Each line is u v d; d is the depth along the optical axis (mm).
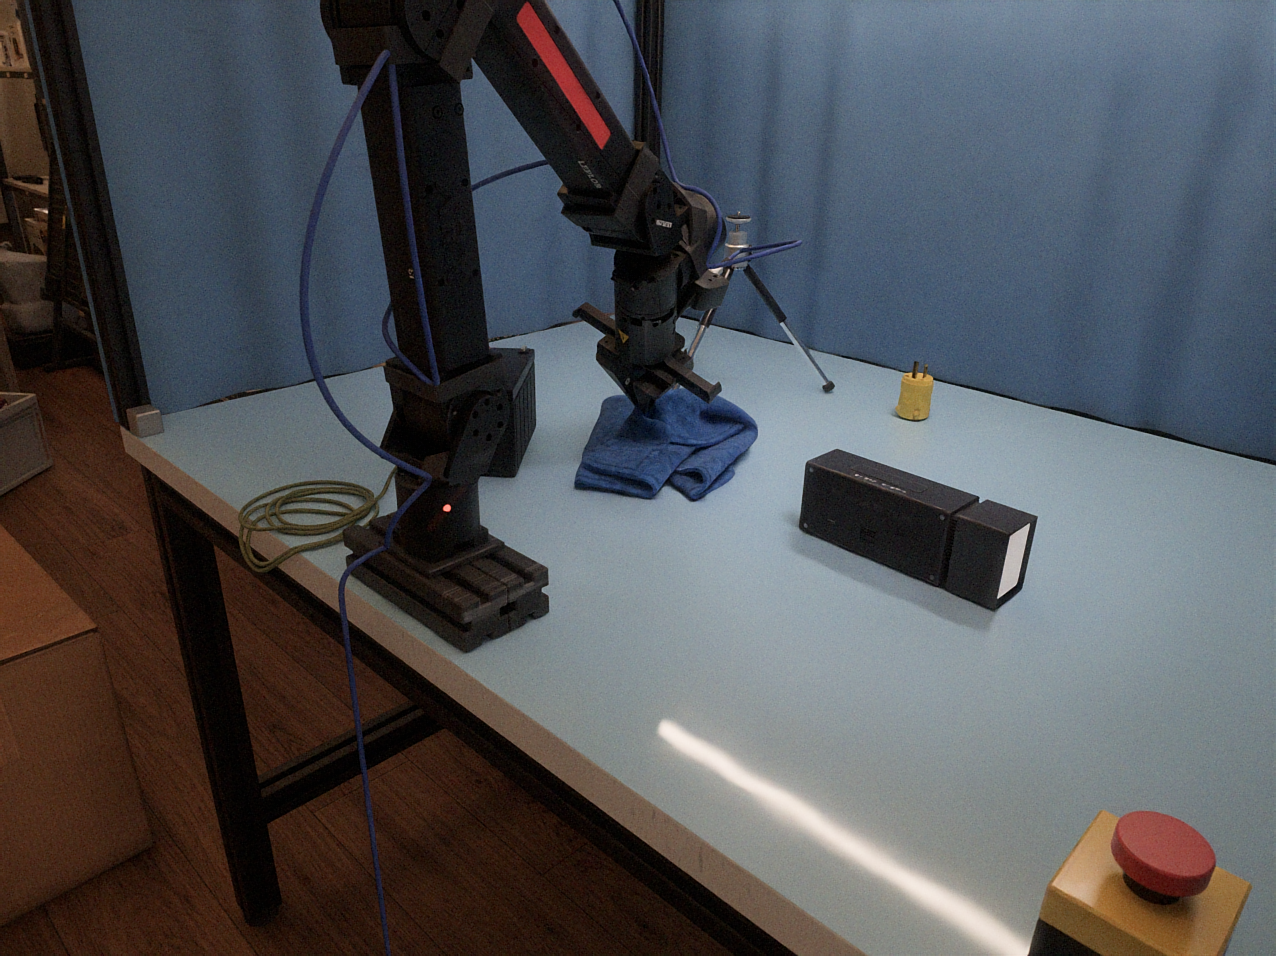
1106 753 575
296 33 1076
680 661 656
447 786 1631
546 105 650
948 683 638
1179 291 1053
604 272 1563
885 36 1204
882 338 1332
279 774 1331
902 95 1211
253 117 1069
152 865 1452
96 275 967
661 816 524
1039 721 602
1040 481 965
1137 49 1013
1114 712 612
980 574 724
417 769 1669
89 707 1342
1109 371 1131
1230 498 936
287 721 1782
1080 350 1151
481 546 709
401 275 625
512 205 1374
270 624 2090
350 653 687
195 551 1118
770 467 984
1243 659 672
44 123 3842
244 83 1051
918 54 1179
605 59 1427
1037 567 794
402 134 570
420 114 568
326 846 1498
